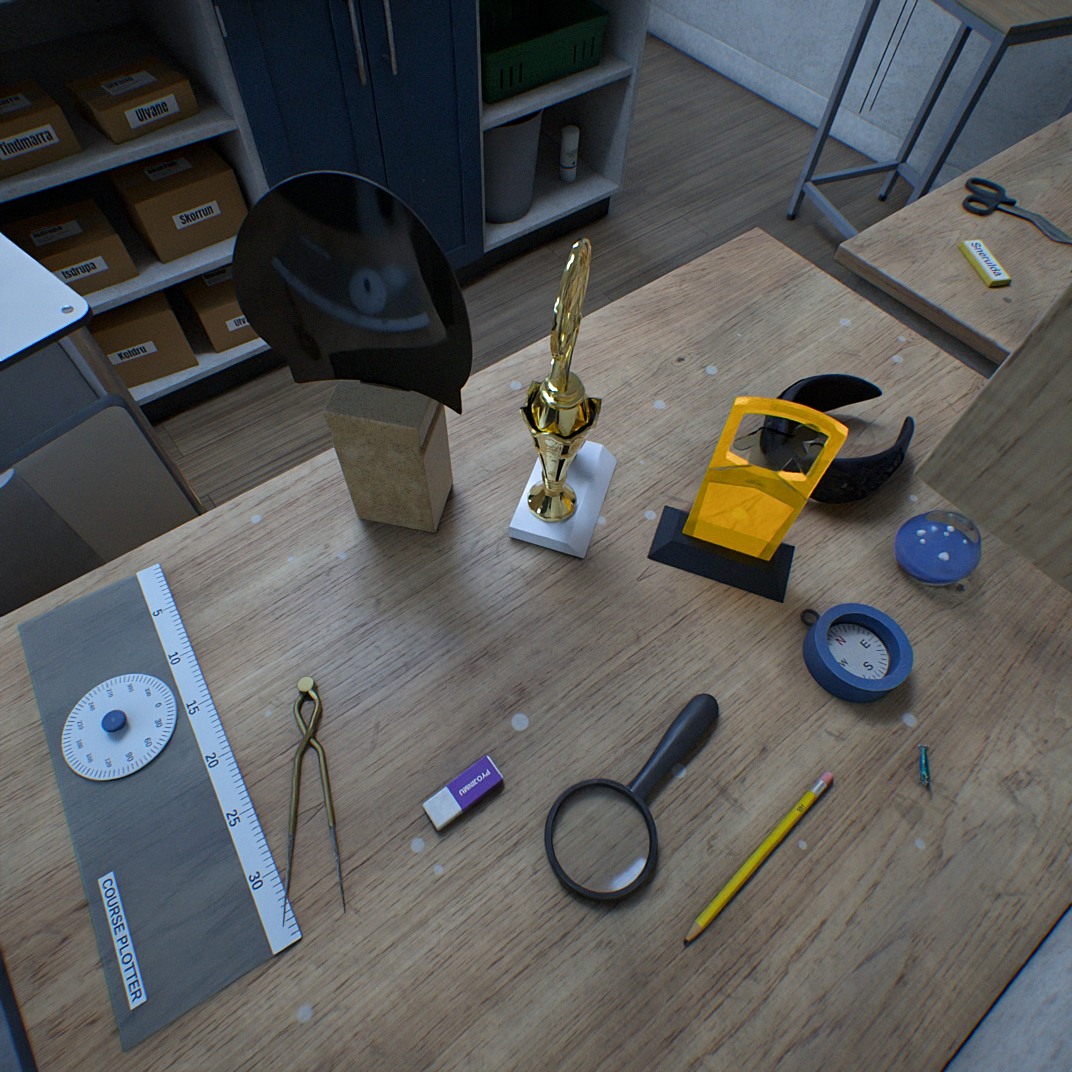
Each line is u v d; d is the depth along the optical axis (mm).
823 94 2530
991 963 492
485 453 723
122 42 1532
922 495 708
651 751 563
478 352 1936
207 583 635
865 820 540
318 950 485
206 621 615
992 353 931
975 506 176
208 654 598
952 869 523
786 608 636
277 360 1873
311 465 709
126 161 1321
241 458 1717
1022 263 1009
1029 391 151
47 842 518
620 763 558
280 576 640
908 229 1047
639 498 698
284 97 1391
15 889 501
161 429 1759
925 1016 475
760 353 813
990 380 157
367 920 495
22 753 551
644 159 2468
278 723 568
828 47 2437
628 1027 466
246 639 606
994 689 600
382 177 1634
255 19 1272
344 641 608
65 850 515
